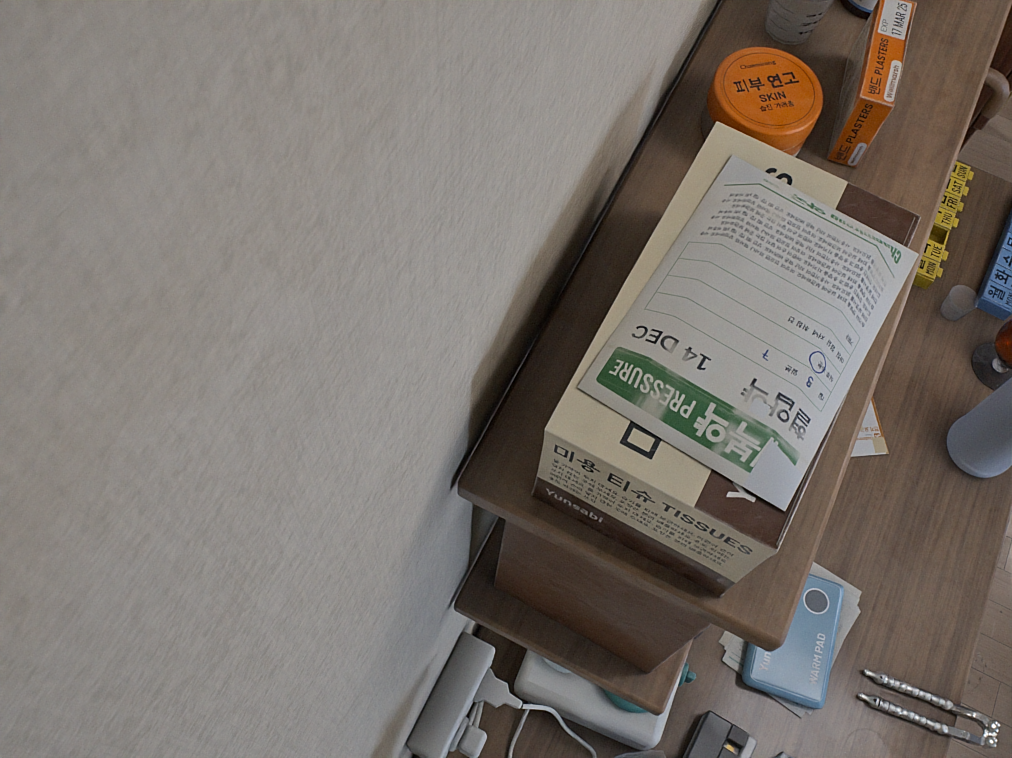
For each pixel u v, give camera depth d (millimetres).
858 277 429
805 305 421
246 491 217
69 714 181
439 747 916
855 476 1258
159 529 182
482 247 325
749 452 394
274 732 356
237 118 144
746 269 426
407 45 191
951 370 1336
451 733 922
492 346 425
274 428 216
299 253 186
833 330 417
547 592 672
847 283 427
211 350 169
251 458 211
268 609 276
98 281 129
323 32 157
